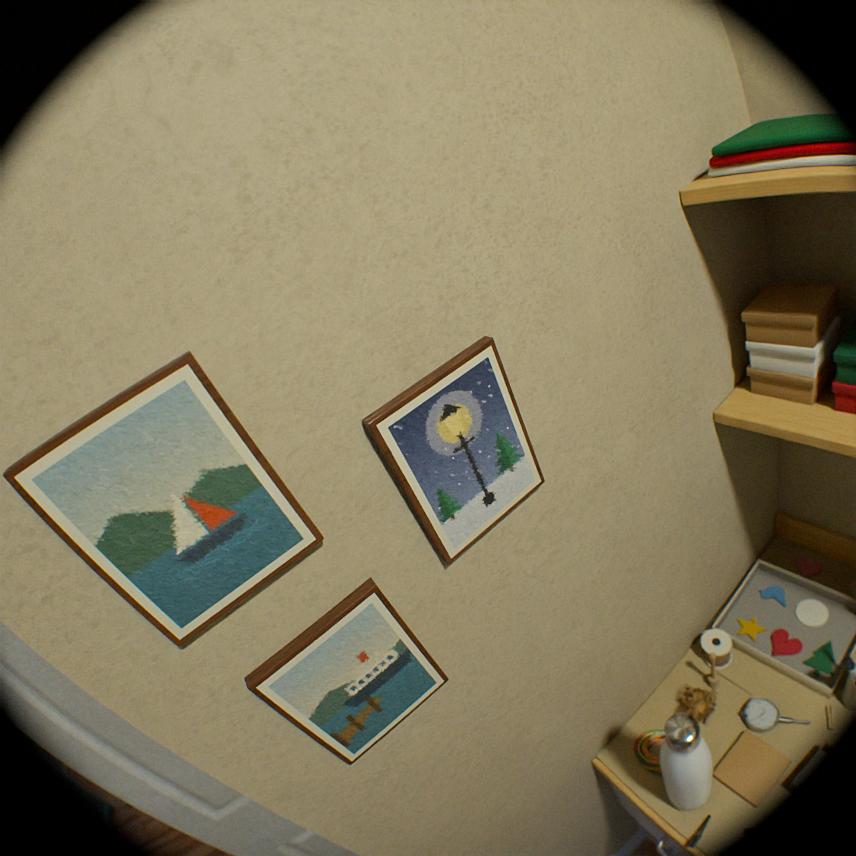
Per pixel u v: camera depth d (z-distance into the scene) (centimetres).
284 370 31.8
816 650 69.0
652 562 64.9
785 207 57.0
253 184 27.8
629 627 66.4
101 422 25.3
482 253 37.7
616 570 60.2
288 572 35.7
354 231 31.9
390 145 31.6
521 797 64.5
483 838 62.6
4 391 23.4
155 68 23.1
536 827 70.7
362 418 35.8
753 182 41.3
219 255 27.9
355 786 45.6
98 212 23.8
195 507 29.5
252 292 29.5
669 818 60.2
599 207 43.1
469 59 32.8
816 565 81.4
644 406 54.4
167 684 32.5
